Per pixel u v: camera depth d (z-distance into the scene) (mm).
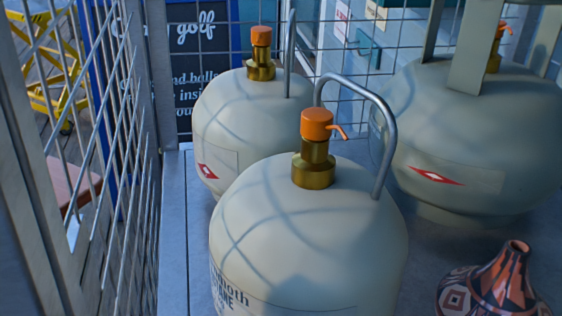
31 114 198
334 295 388
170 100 789
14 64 183
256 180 447
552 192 639
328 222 398
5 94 174
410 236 663
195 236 647
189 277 582
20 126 184
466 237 665
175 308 537
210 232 451
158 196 851
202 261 606
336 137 905
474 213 637
